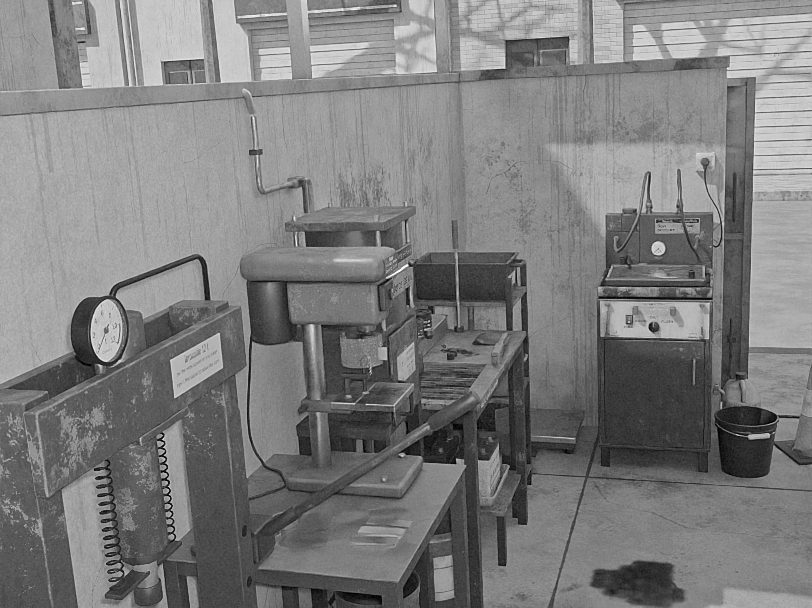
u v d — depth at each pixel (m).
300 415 2.948
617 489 4.253
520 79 4.717
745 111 4.723
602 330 4.348
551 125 4.727
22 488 1.212
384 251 2.318
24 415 1.179
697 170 4.556
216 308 1.652
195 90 2.291
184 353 1.509
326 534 2.184
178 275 2.247
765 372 5.745
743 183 4.800
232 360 1.666
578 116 4.683
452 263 4.166
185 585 2.147
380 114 3.642
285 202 2.820
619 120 4.635
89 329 1.265
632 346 4.326
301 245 2.938
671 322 4.256
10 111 1.679
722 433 4.317
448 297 3.958
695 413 4.318
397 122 3.846
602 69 4.584
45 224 1.789
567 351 4.963
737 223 4.851
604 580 3.502
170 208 2.209
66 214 1.847
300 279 2.318
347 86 3.270
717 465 4.451
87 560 1.926
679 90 4.531
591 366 4.947
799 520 3.881
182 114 2.255
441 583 3.307
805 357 5.992
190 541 2.184
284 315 2.389
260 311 2.379
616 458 4.591
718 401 4.812
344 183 3.284
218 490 1.732
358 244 2.601
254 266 2.335
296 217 2.617
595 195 4.746
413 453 2.992
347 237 2.596
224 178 2.457
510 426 3.945
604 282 4.530
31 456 1.191
